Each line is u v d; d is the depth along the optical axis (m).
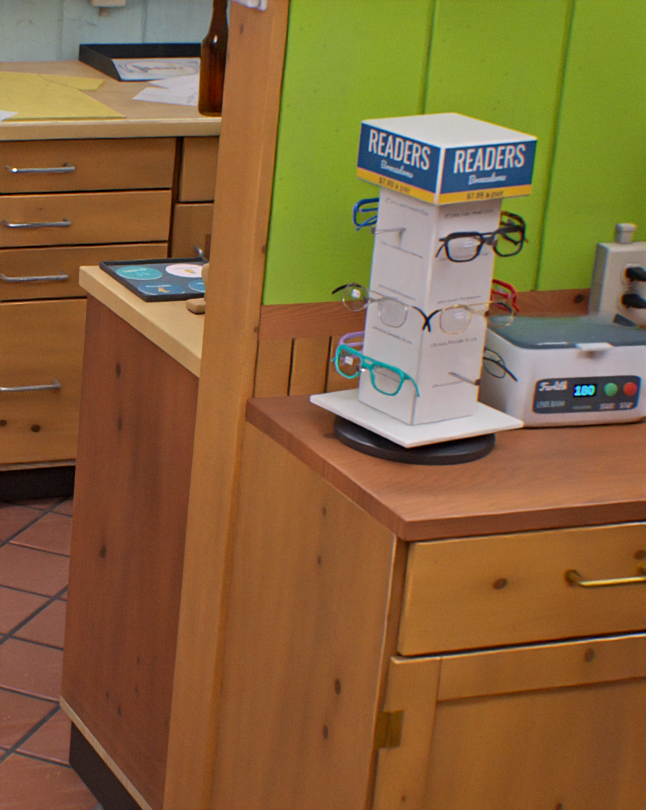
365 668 2.737
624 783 2.873
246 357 2.984
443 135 2.720
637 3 3.015
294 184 2.929
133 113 4.721
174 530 3.295
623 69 3.040
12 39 5.192
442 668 2.709
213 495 3.095
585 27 3.000
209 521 3.112
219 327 3.044
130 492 3.445
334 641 2.810
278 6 2.835
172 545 3.305
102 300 3.495
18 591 4.448
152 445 3.353
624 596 2.767
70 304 4.731
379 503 2.678
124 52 5.284
